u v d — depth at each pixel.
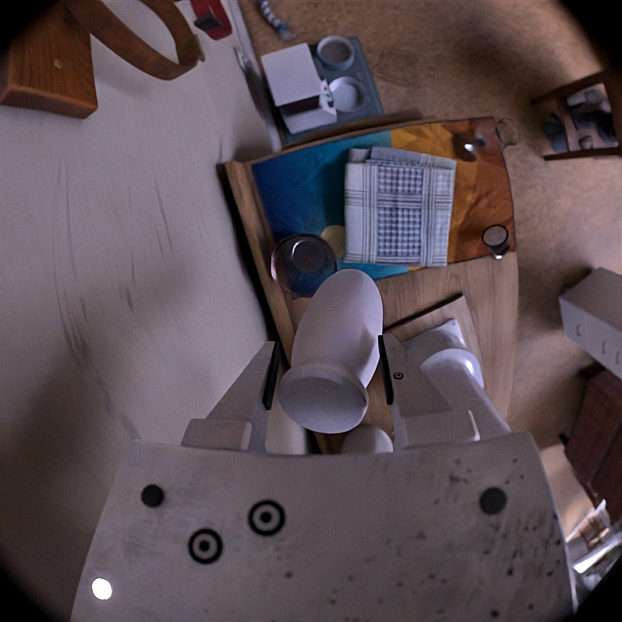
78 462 0.104
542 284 1.181
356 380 0.099
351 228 0.405
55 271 0.117
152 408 0.174
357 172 0.373
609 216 0.976
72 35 0.089
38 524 0.066
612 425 0.944
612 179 0.893
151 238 0.213
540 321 1.255
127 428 0.146
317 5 0.799
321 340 0.114
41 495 0.075
